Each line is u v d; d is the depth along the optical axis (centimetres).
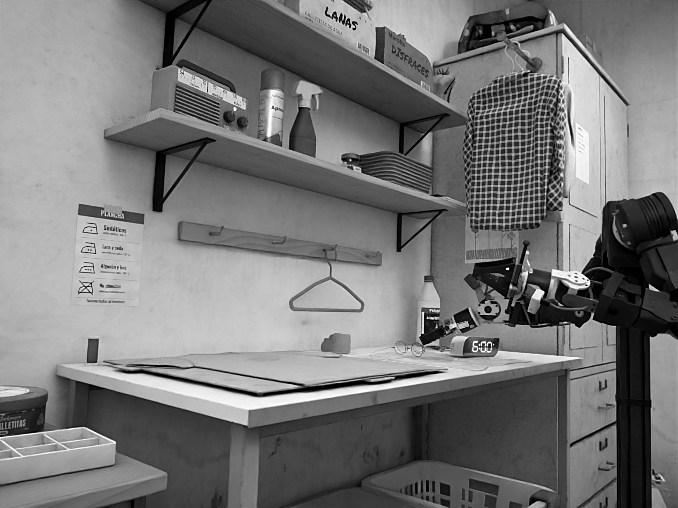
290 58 153.7
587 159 207.2
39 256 108.5
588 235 205.0
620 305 103.7
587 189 206.1
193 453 133.6
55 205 111.1
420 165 177.2
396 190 162.5
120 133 115.0
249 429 74.7
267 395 82.0
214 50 142.4
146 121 107.2
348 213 181.2
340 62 155.2
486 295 145.4
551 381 183.0
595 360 207.5
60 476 67.6
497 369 129.3
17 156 106.1
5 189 104.3
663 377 246.5
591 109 213.5
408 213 199.0
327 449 169.7
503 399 193.3
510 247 196.7
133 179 124.2
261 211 152.7
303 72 162.7
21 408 82.6
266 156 129.4
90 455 70.6
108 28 120.8
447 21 235.9
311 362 116.9
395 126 203.5
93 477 67.7
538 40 197.0
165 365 104.8
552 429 181.3
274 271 155.6
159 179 128.5
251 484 74.7
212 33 140.7
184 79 116.6
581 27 285.2
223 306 141.9
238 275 145.9
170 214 131.1
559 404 170.0
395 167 166.1
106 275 118.6
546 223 189.1
